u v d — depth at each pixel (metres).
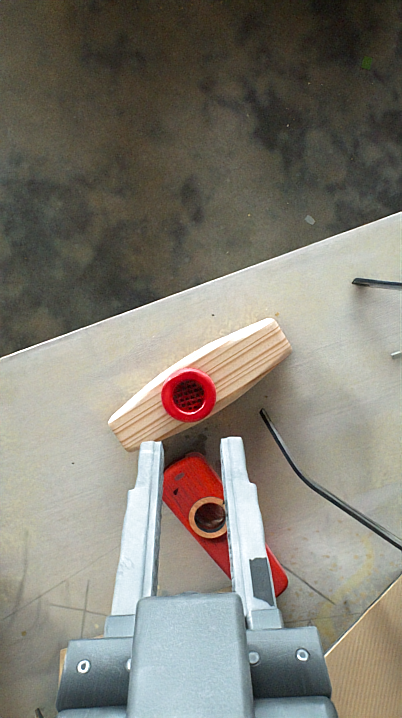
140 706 0.118
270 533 0.334
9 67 1.186
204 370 0.298
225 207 1.241
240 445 0.245
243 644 0.130
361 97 1.208
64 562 0.335
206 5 1.173
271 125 1.214
